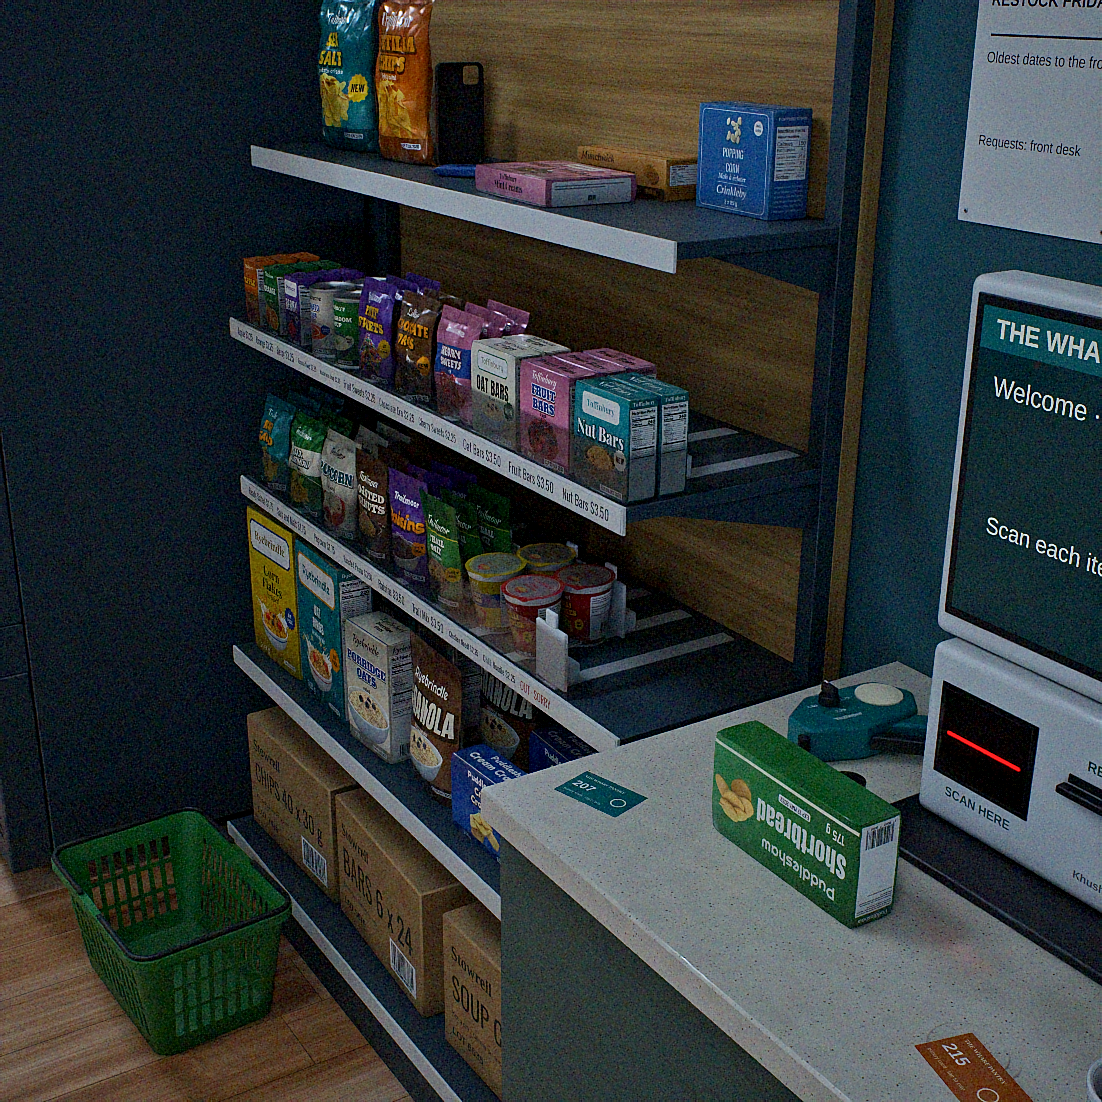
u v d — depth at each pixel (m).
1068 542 1.333
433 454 2.850
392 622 2.477
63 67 2.538
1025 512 1.369
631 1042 1.470
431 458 2.353
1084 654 1.341
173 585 2.940
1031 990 1.279
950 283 1.725
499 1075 2.248
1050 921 1.354
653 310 2.166
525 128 2.365
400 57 2.310
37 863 2.963
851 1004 1.261
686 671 2.014
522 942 1.635
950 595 1.470
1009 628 1.411
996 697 1.419
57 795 2.942
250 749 2.957
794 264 1.761
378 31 2.658
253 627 3.065
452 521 2.129
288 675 2.779
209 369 2.845
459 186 2.100
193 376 2.832
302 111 2.789
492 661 2.067
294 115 2.783
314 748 2.806
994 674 1.418
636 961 1.432
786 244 1.734
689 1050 1.380
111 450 2.789
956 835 1.492
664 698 1.937
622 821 1.536
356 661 2.481
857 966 1.310
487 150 2.475
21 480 2.714
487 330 2.039
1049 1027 1.234
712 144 1.871
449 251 2.649
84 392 2.728
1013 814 1.427
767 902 1.401
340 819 2.643
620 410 1.710
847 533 1.935
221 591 3.001
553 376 1.818
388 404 2.197
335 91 2.508
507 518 2.171
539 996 1.624
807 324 1.893
